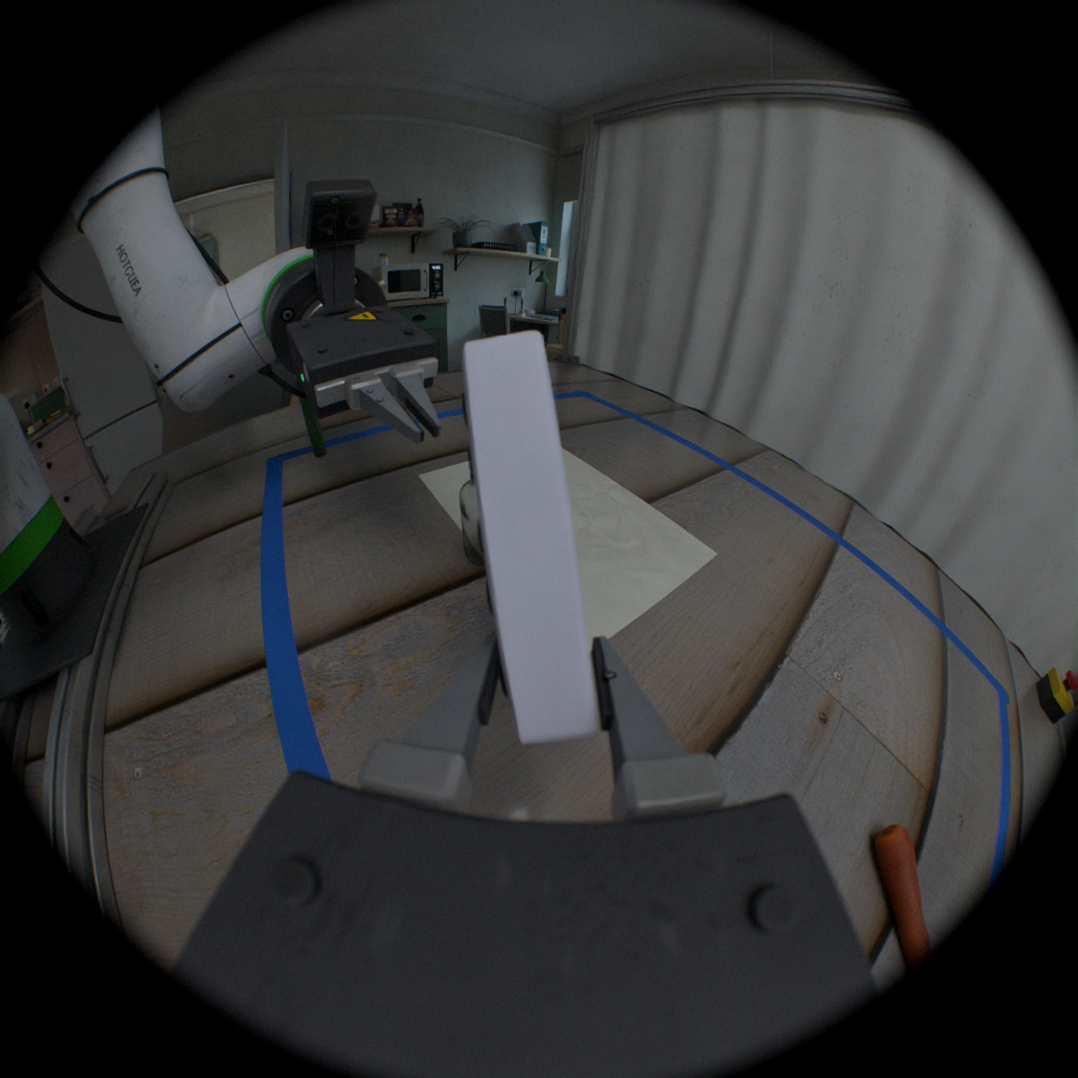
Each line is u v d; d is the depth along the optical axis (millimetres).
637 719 64
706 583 294
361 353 149
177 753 118
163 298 123
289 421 544
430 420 147
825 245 327
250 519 312
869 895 67
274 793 127
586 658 72
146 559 238
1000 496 212
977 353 183
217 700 159
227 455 435
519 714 72
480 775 163
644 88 897
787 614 267
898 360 322
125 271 81
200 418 828
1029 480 151
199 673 169
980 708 140
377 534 312
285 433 498
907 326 279
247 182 856
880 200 186
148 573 225
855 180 198
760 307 505
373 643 222
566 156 1750
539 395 71
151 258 94
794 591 291
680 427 618
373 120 980
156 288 113
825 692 201
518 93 1128
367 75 643
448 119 1212
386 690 196
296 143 837
